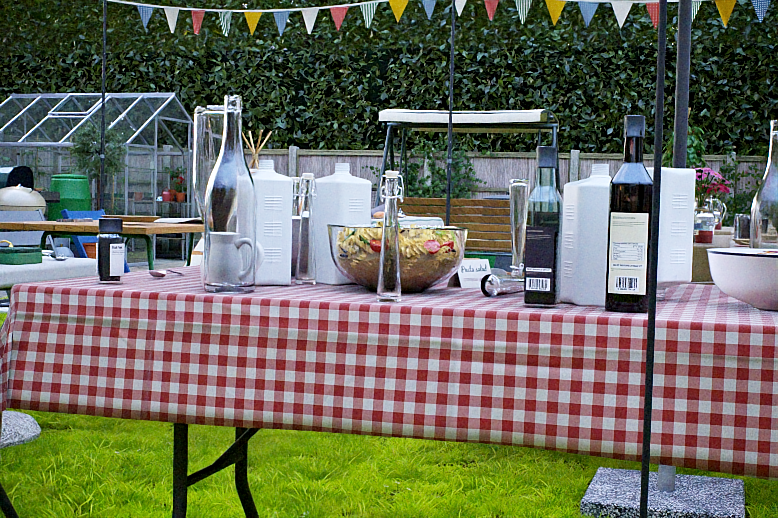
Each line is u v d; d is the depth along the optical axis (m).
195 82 17.526
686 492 3.353
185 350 1.679
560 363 1.520
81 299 1.737
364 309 1.605
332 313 1.618
